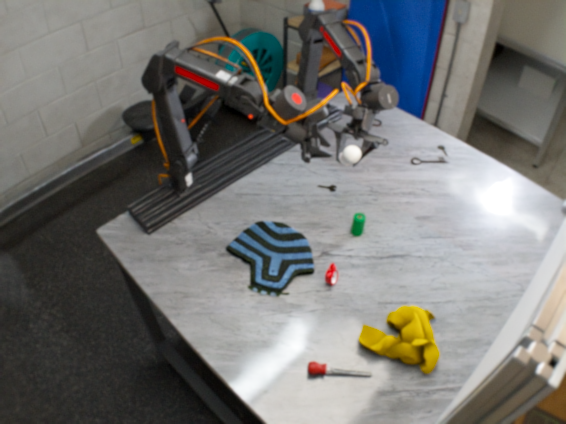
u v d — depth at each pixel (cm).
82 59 228.4
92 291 207.4
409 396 86.1
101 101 254.2
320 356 93.7
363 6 216.3
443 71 211.9
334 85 274.6
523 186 135.5
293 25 228.2
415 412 83.3
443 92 216.3
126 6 230.9
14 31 186.5
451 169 141.0
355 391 87.4
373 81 105.7
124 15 233.4
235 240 115.9
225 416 144.2
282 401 85.9
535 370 22.2
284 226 117.2
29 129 224.1
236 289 106.6
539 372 21.5
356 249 116.1
